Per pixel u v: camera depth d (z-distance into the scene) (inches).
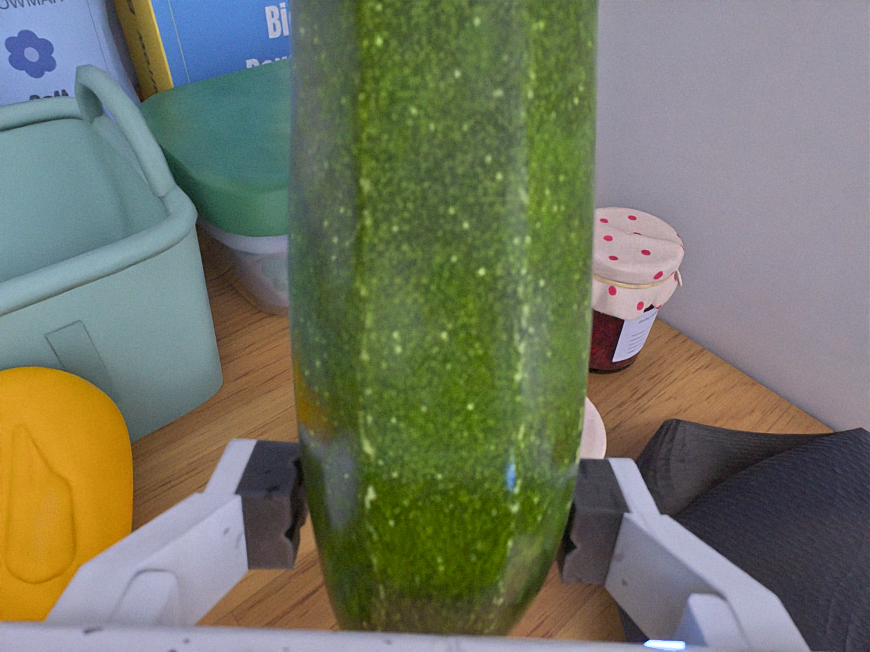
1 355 7.95
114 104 8.89
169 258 8.81
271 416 11.17
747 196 10.93
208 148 10.89
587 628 8.74
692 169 11.51
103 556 3.37
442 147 2.94
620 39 11.48
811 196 10.10
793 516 7.38
